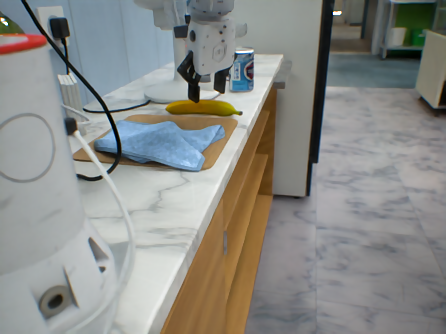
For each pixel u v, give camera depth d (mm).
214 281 543
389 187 2125
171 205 475
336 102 3757
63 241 266
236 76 981
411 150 2598
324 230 1764
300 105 1780
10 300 246
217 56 721
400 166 2371
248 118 793
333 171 2333
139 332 297
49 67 242
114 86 1073
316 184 2183
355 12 11259
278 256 1601
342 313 1309
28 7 492
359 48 7128
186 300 404
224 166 577
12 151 219
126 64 1132
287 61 1572
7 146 216
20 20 707
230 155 615
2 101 207
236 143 663
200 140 641
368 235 1718
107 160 602
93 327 288
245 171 1125
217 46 705
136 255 386
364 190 2102
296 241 1693
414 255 1581
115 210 468
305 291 1410
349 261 1558
